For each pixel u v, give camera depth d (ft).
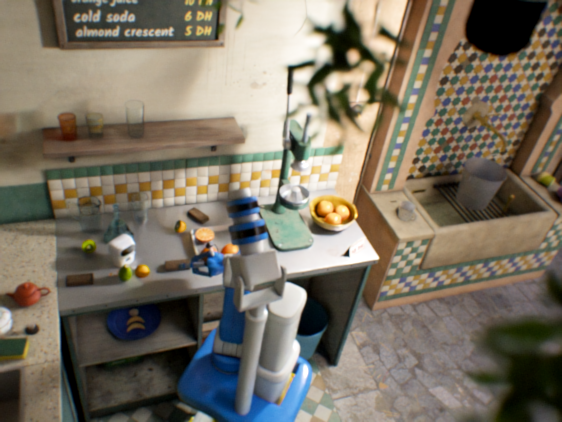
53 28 5.586
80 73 5.990
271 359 5.308
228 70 6.551
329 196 7.942
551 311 10.889
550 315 10.799
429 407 8.819
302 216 7.839
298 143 6.474
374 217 9.731
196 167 7.336
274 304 4.971
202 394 5.593
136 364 8.379
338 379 9.023
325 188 8.423
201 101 6.714
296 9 6.311
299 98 7.159
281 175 7.309
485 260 10.361
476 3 2.014
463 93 9.358
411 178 10.394
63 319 6.285
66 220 7.161
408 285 10.054
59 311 6.038
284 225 7.523
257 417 5.467
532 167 10.853
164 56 6.172
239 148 7.388
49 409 5.119
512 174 10.947
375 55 1.237
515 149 10.837
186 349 8.708
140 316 7.677
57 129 6.265
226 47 6.344
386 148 9.166
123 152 6.185
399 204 9.673
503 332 0.773
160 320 7.615
